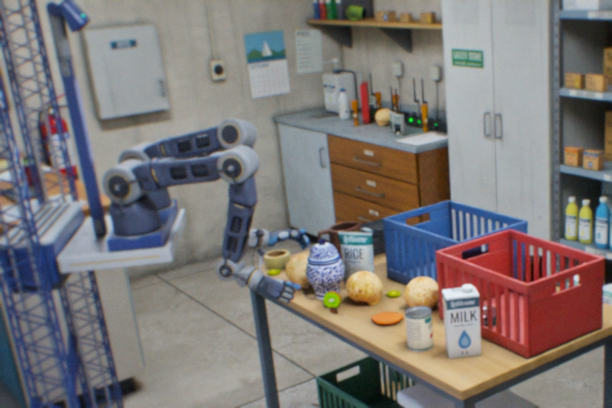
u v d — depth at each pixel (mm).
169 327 4930
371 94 5861
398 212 5144
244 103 5902
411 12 5515
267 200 6208
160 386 4238
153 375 4358
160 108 5451
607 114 4145
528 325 2312
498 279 2358
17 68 2747
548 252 4460
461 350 2377
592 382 4021
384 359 2546
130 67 5270
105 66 5177
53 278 2563
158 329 4912
